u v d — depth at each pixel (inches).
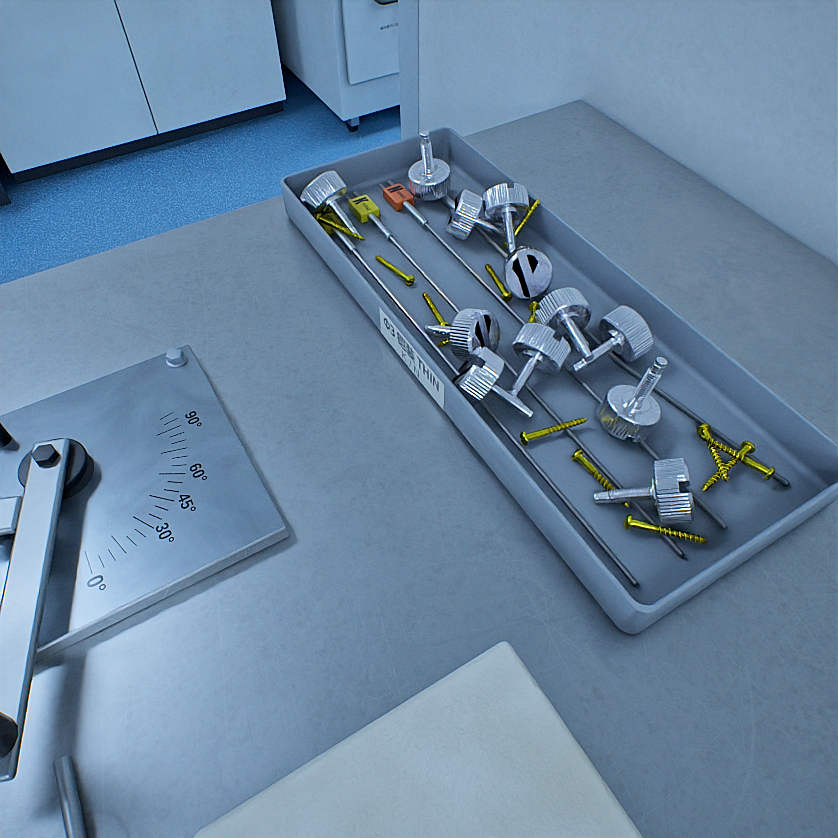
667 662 11.73
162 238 19.28
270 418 15.15
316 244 18.42
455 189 20.63
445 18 29.84
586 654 11.82
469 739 8.16
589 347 15.44
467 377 14.06
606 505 13.59
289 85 95.82
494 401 15.31
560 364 15.05
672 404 15.25
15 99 72.35
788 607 12.36
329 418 15.15
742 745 10.90
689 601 12.44
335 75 79.87
